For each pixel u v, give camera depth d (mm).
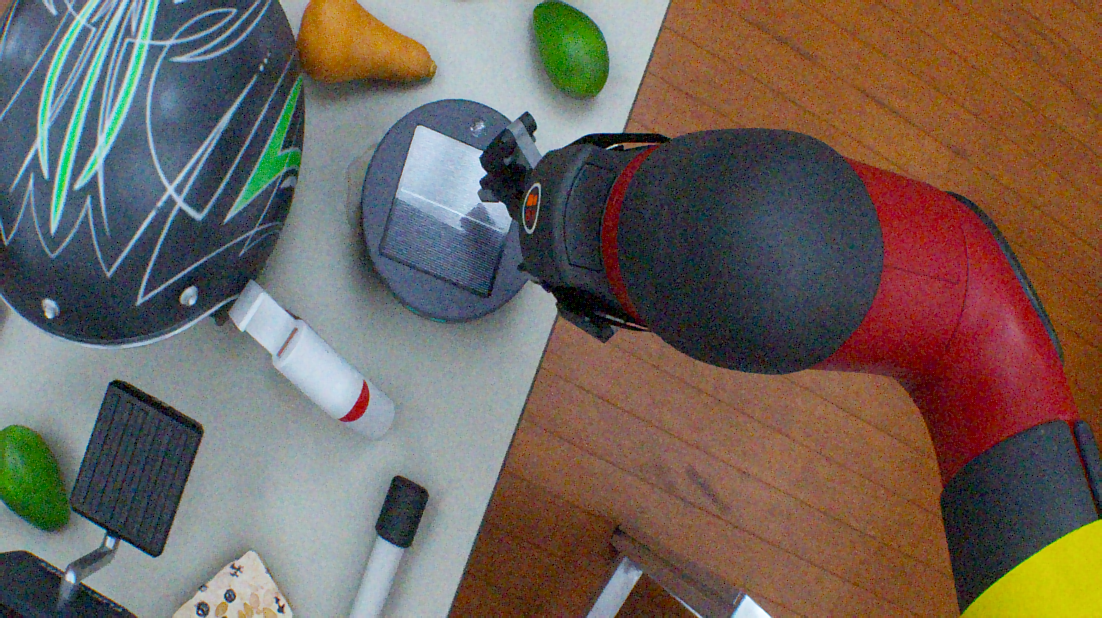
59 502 788
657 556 1374
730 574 1655
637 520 1638
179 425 734
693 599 1139
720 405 1667
